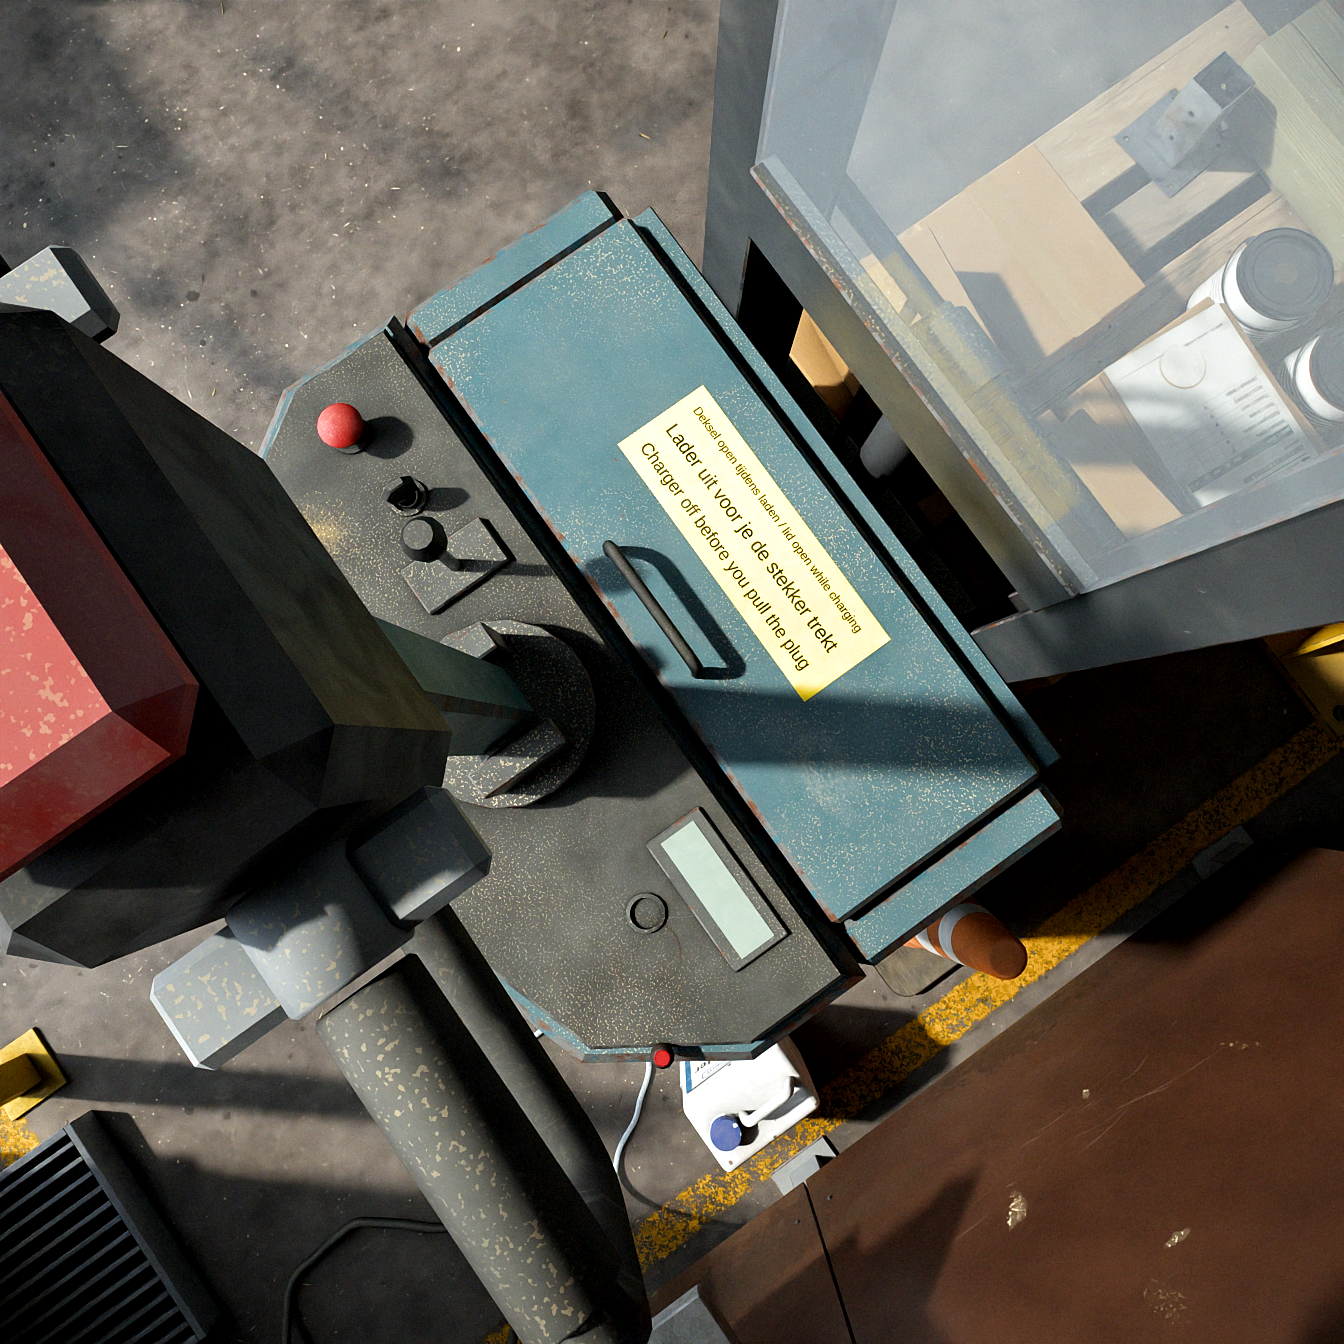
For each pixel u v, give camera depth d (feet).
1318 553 1.349
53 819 0.561
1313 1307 2.606
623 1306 0.771
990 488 2.022
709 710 2.706
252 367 5.724
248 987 0.775
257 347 5.735
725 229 2.503
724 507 2.754
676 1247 5.302
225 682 0.643
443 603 2.687
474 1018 0.964
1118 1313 2.998
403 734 0.856
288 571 0.841
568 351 2.794
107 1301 5.267
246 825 0.654
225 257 5.781
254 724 0.641
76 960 0.654
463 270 5.775
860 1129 5.358
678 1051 2.653
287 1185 5.331
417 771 0.925
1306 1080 3.370
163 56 5.889
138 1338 5.077
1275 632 1.544
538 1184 0.750
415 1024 0.755
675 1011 2.615
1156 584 1.762
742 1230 4.964
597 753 2.673
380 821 0.795
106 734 0.547
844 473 2.824
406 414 2.754
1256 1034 3.759
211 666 0.643
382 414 2.754
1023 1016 5.084
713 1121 4.573
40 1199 5.312
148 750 0.564
